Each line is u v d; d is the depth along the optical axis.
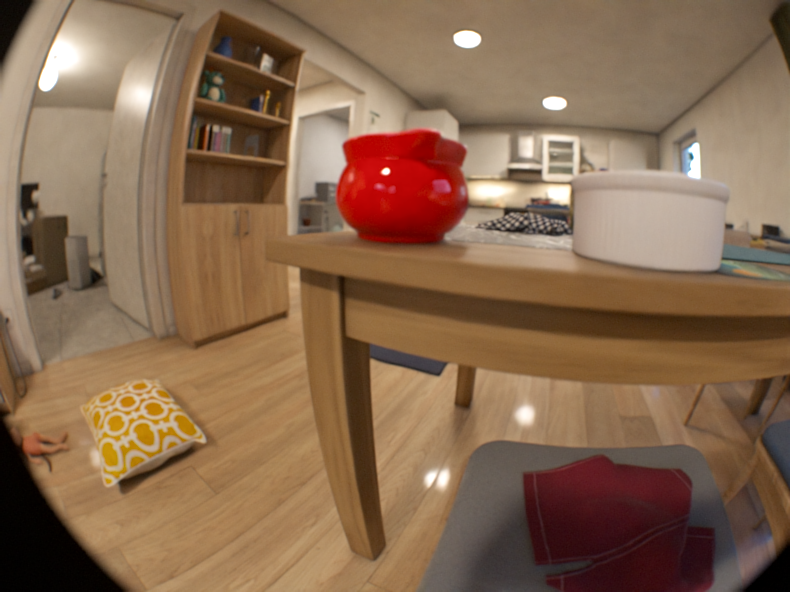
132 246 1.198
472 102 4.160
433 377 1.351
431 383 1.295
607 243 0.246
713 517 0.111
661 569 0.075
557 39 2.151
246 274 1.573
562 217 2.532
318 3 1.742
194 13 1.056
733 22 0.910
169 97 1.127
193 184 1.396
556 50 2.353
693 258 0.193
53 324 0.681
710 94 2.072
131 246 1.202
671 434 0.729
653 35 1.617
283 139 1.835
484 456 0.341
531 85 3.299
